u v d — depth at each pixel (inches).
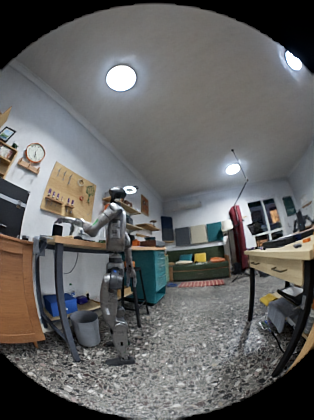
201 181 137.41
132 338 26.54
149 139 80.18
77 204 51.90
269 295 23.65
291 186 102.77
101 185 71.44
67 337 12.81
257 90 31.07
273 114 41.62
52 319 18.96
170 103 53.20
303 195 79.20
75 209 50.42
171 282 108.43
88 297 42.29
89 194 58.74
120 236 28.18
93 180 65.40
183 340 24.40
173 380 8.08
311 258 5.91
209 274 100.28
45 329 17.04
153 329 32.80
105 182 75.34
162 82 40.36
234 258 121.82
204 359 13.69
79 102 43.77
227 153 91.00
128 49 20.30
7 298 8.17
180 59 26.49
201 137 77.52
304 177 70.92
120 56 23.57
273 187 119.27
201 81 37.52
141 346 22.38
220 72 29.31
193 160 103.04
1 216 13.84
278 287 36.73
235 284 68.82
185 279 107.90
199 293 68.52
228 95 42.07
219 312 38.18
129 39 14.53
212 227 142.91
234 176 124.85
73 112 47.88
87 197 58.49
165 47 20.20
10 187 16.64
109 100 47.88
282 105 30.69
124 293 56.26
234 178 128.90
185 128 70.80
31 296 14.46
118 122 63.81
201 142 82.26
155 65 30.57
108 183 78.09
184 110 57.39
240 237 110.69
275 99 29.91
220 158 98.21
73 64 19.83
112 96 45.80
